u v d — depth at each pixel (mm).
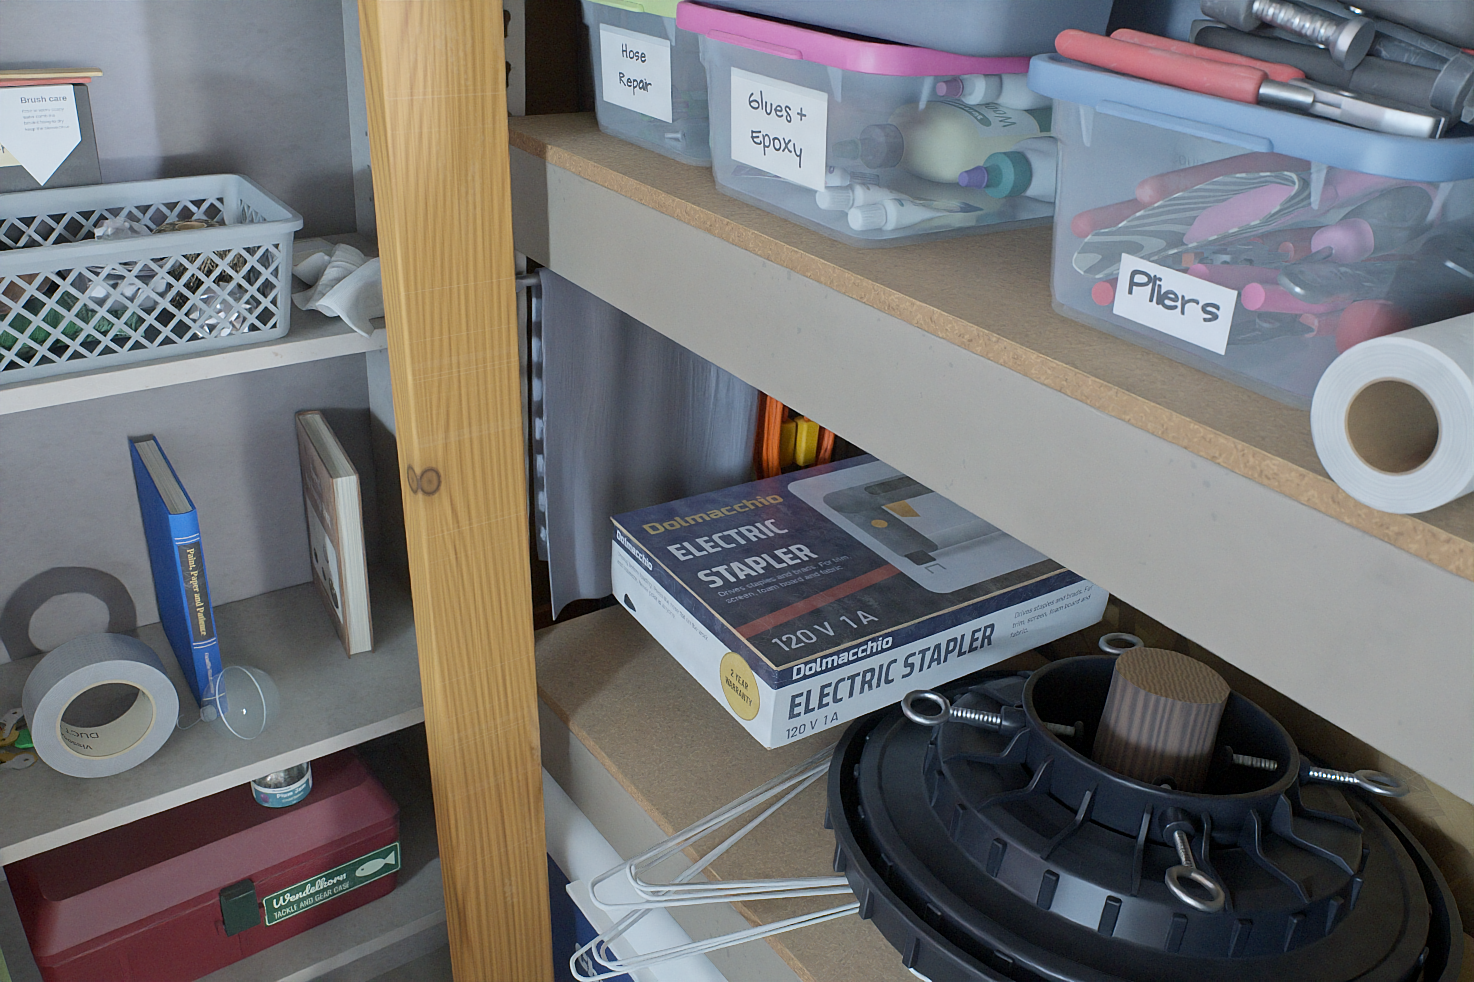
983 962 770
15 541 1152
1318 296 530
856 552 1055
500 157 846
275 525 1315
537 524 1166
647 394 1143
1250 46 553
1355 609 459
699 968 996
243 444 1255
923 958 784
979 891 806
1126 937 769
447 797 1013
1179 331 553
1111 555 549
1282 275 536
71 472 1159
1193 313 544
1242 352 567
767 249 702
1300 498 468
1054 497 569
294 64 1131
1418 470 421
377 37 771
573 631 1208
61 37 1005
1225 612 507
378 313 1014
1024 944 759
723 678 968
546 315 1037
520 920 1110
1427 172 441
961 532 1101
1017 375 571
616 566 1093
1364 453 440
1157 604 535
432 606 938
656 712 1103
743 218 733
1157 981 742
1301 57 533
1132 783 804
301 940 1251
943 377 610
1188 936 762
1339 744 1013
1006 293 637
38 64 1003
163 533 1094
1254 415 510
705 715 1104
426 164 815
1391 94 491
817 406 698
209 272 958
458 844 1034
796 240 698
